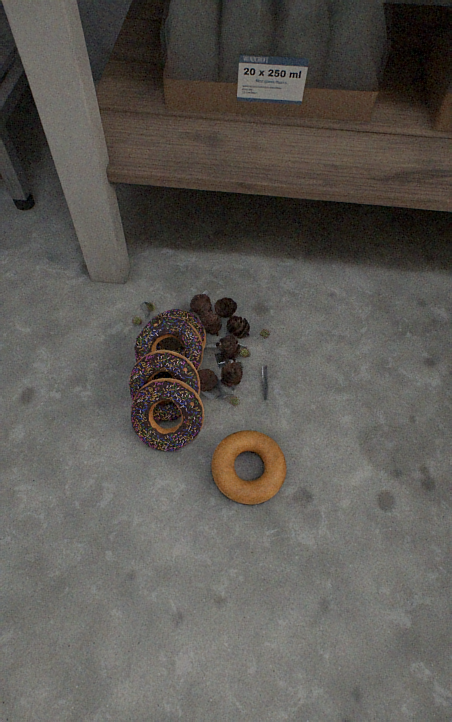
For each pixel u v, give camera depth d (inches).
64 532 24.08
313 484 25.85
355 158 27.01
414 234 36.43
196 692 20.79
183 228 35.86
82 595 22.61
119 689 20.76
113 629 21.92
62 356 29.56
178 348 28.66
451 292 33.46
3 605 22.29
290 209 37.41
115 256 30.39
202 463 26.26
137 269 33.54
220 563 23.58
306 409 28.23
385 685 21.19
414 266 34.66
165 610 22.40
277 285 33.22
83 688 20.74
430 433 27.69
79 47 20.48
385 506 25.36
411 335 31.36
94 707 20.41
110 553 23.64
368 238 36.01
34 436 26.73
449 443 27.40
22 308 31.40
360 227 36.62
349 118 28.84
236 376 27.55
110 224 28.06
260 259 34.46
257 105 28.44
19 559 23.35
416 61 32.89
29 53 20.20
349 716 20.56
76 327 30.75
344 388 29.07
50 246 34.42
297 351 30.37
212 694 20.78
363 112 28.48
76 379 28.74
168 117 28.47
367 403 28.58
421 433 27.67
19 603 22.35
